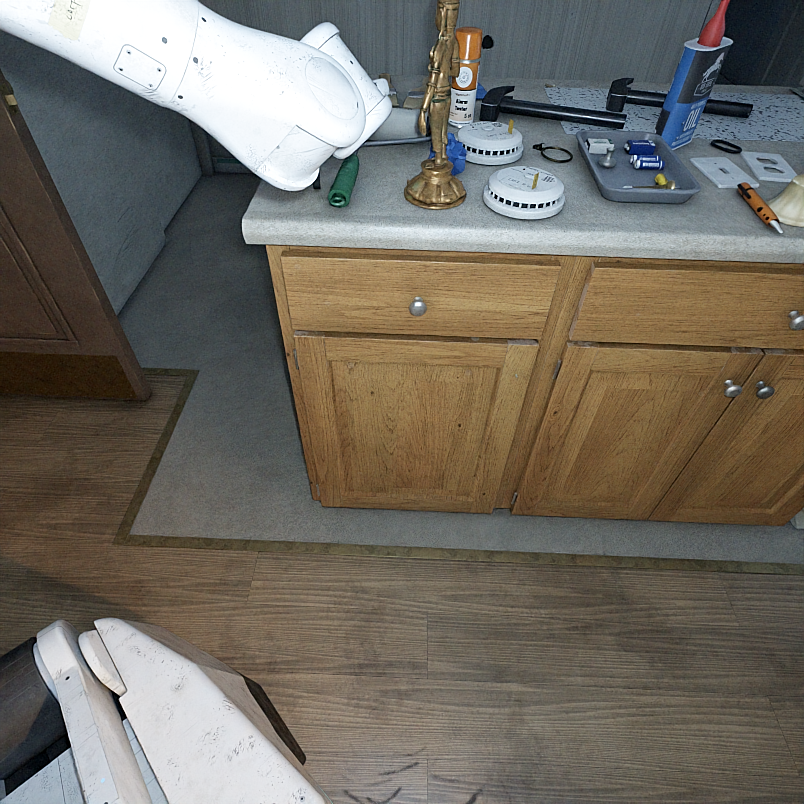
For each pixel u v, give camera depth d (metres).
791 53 3.113
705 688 1.186
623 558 1.397
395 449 1.188
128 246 2.116
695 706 1.161
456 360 0.981
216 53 0.381
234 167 2.949
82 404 1.747
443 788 1.053
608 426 1.102
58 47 0.347
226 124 0.420
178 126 2.613
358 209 0.810
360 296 0.883
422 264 0.833
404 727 1.124
